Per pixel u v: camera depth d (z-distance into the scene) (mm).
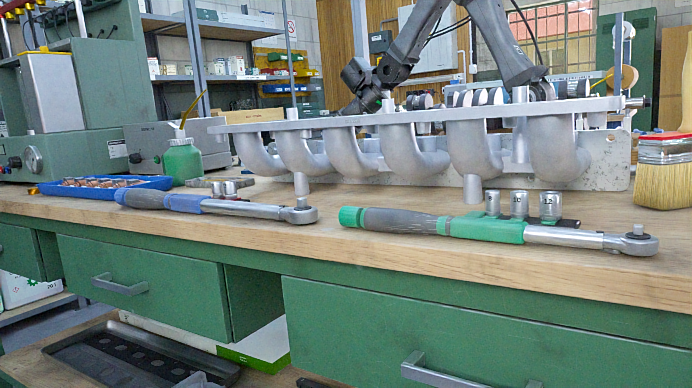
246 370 1207
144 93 1267
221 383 1111
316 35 5129
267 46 4520
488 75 6778
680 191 466
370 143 719
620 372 377
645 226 424
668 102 4909
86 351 1378
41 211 883
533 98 852
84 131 1142
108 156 1193
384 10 4649
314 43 5105
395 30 4626
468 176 566
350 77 1126
